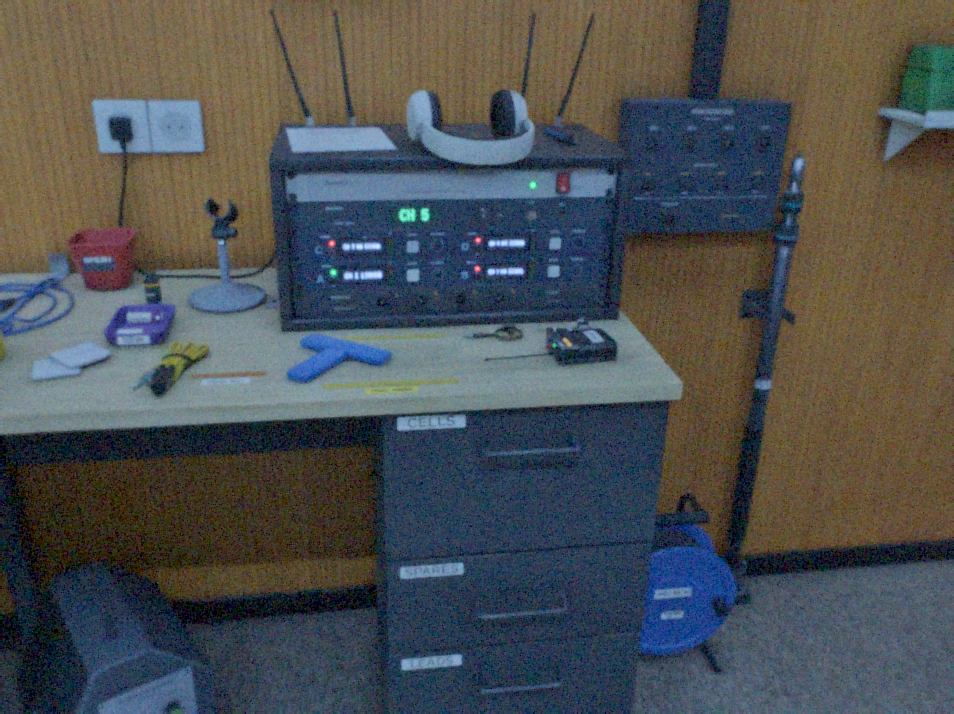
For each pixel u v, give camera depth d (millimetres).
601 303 1385
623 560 1315
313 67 1492
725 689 1756
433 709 1376
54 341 1267
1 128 1456
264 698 1708
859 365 1904
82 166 1499
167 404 1093
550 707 1412
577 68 1488
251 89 1491
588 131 1480
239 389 1136
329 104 1520
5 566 1676
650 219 1629
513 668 1367
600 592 1333
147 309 1352
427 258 1316
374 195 1265
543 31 1526
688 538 1786
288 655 1816
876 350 1896
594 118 1600
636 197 1608
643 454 1244
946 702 1737
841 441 1979
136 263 1579
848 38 1613
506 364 1227
